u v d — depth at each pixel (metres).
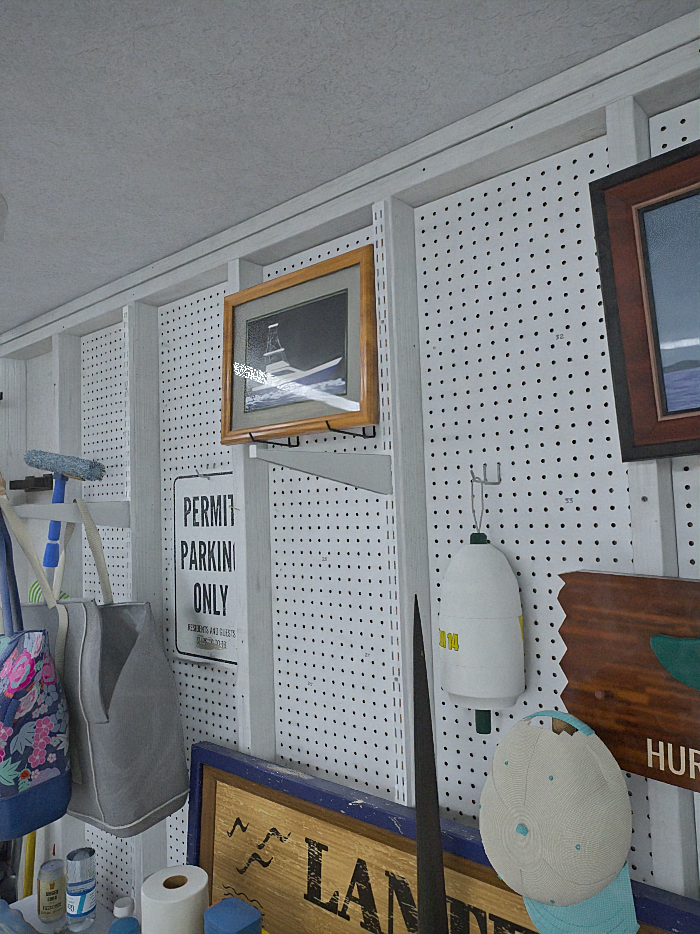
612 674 0.854
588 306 0.983
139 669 1.296
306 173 1.211
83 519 1.501
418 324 1.183
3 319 2.032
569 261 1.004
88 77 0.925
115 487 1.826
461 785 1.100
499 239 1.082
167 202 1.305
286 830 1.215
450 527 1.127
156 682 1.322
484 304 1.096
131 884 1.579
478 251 1.106
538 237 1.038
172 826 1.616
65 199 1.278
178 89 0.958
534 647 1.024
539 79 0.964
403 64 0.921
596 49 0.904
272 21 0.831
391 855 1.063
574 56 0.917
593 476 0.972
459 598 0.975
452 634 0.976
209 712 1.535
